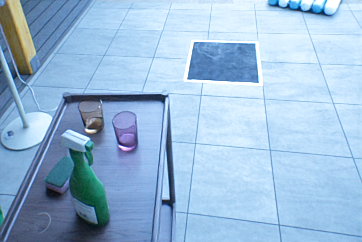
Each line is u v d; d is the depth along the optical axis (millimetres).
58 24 3468
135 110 1250
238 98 2400
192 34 3155
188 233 1644
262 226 1653
